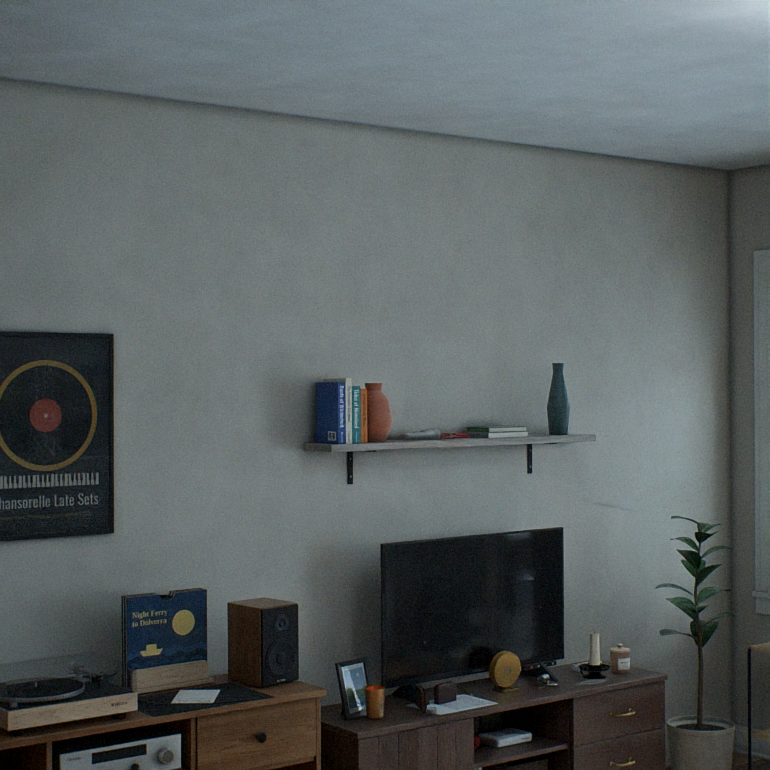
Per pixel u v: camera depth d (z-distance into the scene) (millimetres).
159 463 5139
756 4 3910
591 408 6452
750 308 6928
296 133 5493
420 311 5859
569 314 6369
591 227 6452
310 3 3868
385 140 5751
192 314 5220
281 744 4872
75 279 4943
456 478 5975
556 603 6030
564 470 6351
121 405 5049
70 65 4601
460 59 4554
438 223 5916
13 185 4808
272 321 5428
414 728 5230
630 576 6605
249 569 5367
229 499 5314
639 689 5938
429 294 5888
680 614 6812
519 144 6188
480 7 3921
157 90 5004
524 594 5920
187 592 5014
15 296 4812
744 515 6968
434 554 5631
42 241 4870
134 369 5079
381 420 5528
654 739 5993
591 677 5947
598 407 6479
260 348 5396
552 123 5700
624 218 6580
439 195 5919
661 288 6730
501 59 4558
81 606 4957
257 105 5287
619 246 6560
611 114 5515
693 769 6330
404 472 5810
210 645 5266
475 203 6037
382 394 5567
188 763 4682
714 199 6958
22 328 4827
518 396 6185
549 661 6003
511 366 6160
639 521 6641
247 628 5015
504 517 6137
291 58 4523
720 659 6986
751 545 6936
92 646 4982
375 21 4066
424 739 5251
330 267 5589
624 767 5884
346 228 5635
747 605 6959
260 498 5396
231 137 5319
